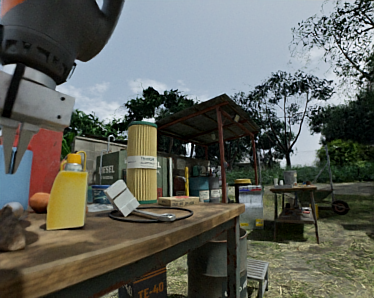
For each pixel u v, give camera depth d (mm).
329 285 1180
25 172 463
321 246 1938
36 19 182
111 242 235
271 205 5648
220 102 3871
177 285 1386
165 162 3409
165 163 3406
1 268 137
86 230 291
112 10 260
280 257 1791
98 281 214
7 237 175
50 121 218
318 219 3289
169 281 1454
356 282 1163
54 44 201
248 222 3126
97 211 508
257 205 3306
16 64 179
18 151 201
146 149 785
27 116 197
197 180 4153
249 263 1286
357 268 1353
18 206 325
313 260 1612
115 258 216
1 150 401
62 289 163
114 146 3749
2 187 395
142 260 279
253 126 5523
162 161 3329
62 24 204
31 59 188
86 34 244
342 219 3079
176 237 319
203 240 436
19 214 323
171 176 3438
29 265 148
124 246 231
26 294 136
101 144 3500
